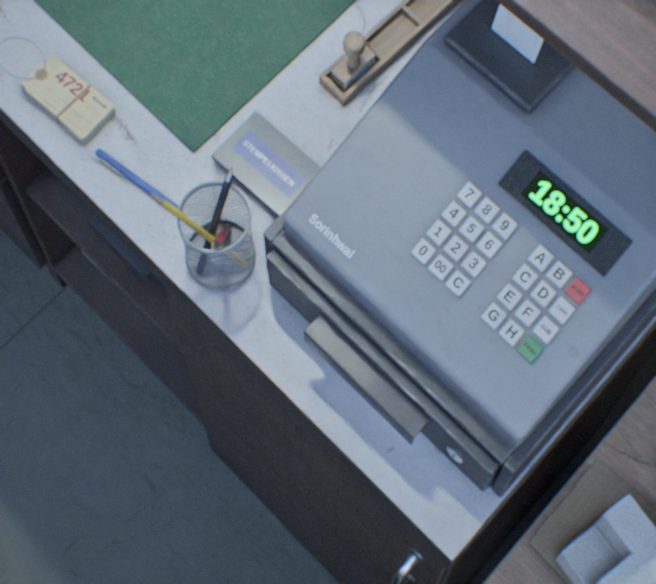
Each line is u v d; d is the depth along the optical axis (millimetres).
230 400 1726
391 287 1216
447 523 1262
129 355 2343
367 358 1252
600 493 1424
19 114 1443
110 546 2205
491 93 1227
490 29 1241
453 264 1206
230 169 1279
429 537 1256
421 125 1237
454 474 1281
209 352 1610
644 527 1318
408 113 1242
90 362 2337
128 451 2271
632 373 1914
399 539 1491
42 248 2246
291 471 1736
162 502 2235
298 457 1628
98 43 1477
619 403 2310
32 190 2047
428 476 1280
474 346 1188
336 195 1244
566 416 1256
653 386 1477
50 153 1423
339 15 1494
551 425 1202
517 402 1170
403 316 1208
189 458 2267
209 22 1489
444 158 1226
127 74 1461
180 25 1487
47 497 2238
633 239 1172
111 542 2207
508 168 1210
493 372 1180
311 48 1479
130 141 1430
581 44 983
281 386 1317
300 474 1699
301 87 1458
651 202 1182
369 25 1492
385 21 1475
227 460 2130
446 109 1234
